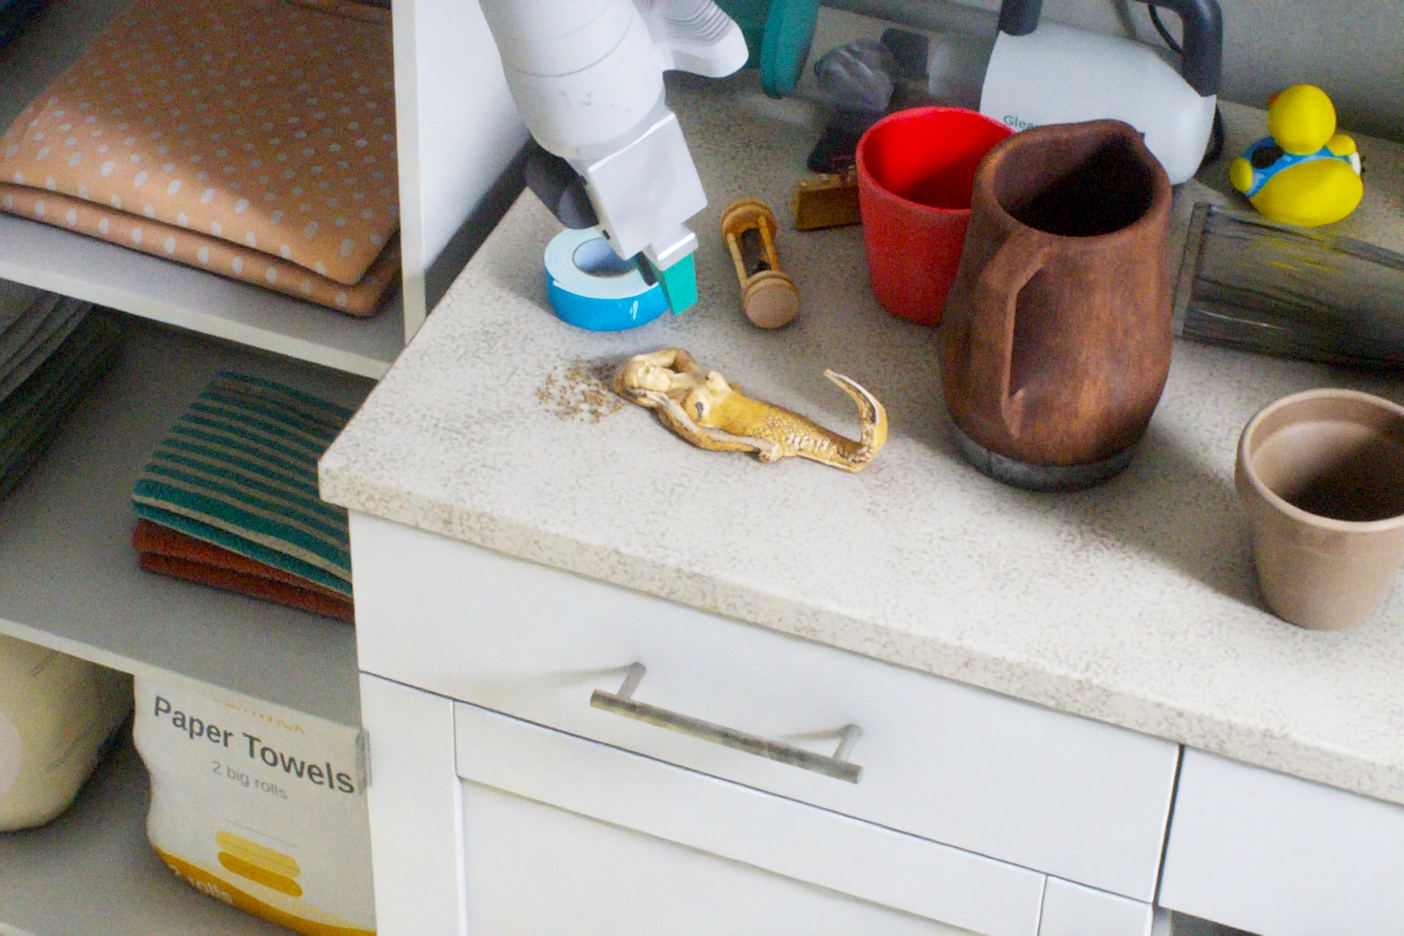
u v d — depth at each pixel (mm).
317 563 2343
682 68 1638
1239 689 1717
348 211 2093
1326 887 1758
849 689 1801
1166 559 1794
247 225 2088
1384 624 1758
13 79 2306
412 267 2007
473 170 2038
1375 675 1727
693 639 1822
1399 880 1735
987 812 1820
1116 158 1803
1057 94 1989
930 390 1901
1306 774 1705
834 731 1825
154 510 2383
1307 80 2126
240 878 2591
